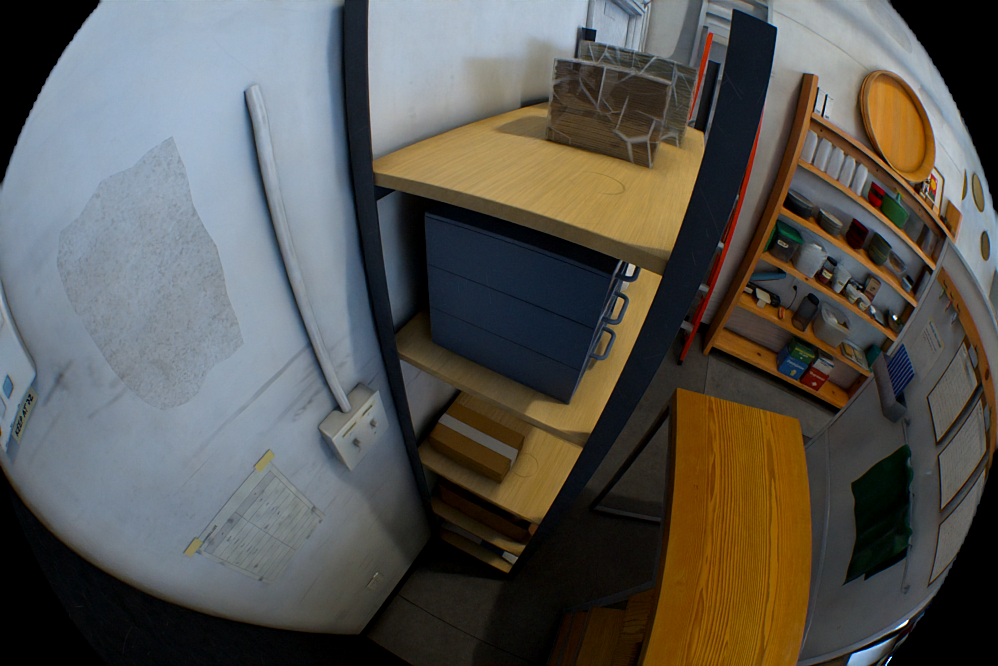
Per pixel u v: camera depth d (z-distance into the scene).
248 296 0.346
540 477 0.871
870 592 0.427
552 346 0.489
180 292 0.262
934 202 0.842
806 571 0.562
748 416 0.936
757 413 0.943
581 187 0.383
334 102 0.334
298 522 0.555
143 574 0.226
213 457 0.351
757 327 2.352
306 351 0.464
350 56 0.294
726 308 2.226
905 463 0.575
